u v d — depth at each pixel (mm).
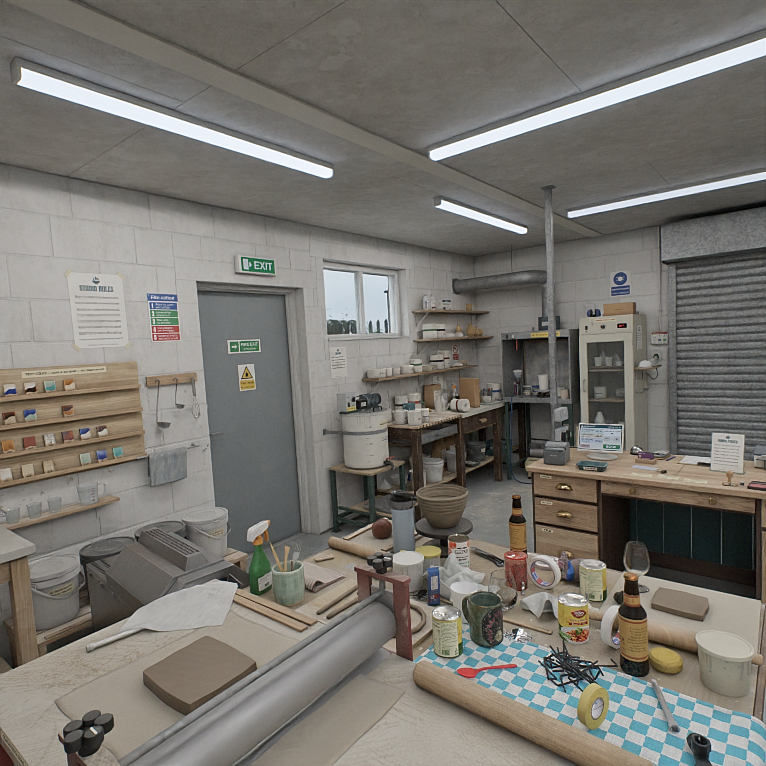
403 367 5001
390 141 2562
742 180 3463
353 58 1817
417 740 935
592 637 1355
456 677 1026
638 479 2823
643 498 2853
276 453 4213
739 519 3114
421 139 2578
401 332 5391
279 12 1548
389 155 2736
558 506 3141
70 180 2838
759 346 4639
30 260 2694
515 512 1833
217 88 1970
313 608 1562
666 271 5084
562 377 5672
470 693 987
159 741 781
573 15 1646
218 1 1485
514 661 1268
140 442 3132
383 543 2035
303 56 1787
